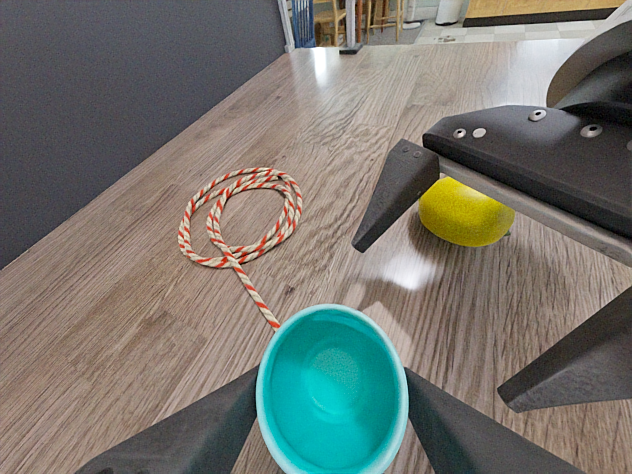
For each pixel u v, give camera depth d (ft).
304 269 0.848
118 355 0.764
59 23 1.045
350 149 1.249
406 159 0.431
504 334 0.629
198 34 1.610
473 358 0.608
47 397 0.719
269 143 1.417
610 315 0.265
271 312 0.770
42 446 0.642
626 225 0.258
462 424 0.230
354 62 1.999
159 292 0.888
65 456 0.619
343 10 7.712
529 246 0.767
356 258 0.842
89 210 1.289
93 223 1.212
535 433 0.509
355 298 0.754
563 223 0.306
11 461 0.632
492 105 1.287
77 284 0.977
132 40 1.295
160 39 1.415
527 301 0.669
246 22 1.933
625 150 0.263
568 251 0.737
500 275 0.725
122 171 1.437
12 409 0.713
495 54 1.664
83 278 0.992
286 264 0.874
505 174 0.341
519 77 1.422
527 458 0.187
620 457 0.471
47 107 1.086
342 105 1.563
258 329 0.743
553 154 0.299
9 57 0.954
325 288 0.791
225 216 1.086
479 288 0.712
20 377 0.771
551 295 0.669
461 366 0.602
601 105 0.277
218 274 0.895
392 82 1.653
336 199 1.038
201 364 0.706
